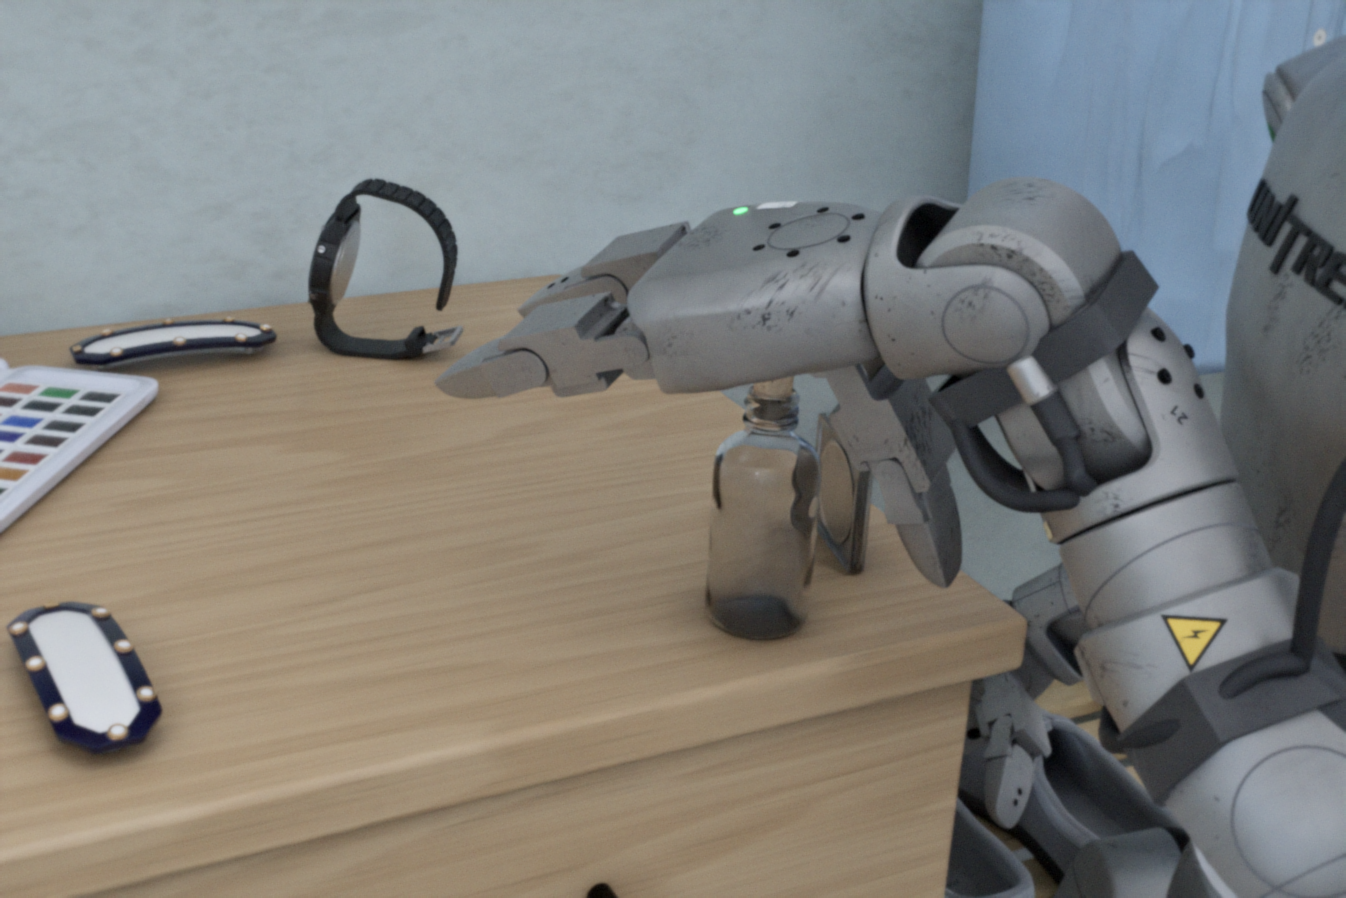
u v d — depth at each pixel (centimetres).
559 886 65.5
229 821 56.6
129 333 89.6
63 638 62.3
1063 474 54.0
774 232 59.7
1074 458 53.8
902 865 73.6
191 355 90.9
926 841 73.7
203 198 95.6
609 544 73.8
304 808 57.7
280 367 90.0
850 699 67.0
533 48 100.9
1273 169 71.9
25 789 56.4
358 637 66.0
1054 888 114.7
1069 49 96.1
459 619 67.6
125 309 95.9
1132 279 54.9
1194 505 53.3
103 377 85.5
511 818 63.3
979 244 53.5
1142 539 53.3
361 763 58.6
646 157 106.8
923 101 114.4
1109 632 53.5
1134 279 55.0
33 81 89.5
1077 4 95.2
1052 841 114.1
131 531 72.9
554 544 73.6
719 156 109.1
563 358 61.3
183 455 79.8
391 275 102.2
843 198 114.4
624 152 106.0
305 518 74.7
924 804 72.8
